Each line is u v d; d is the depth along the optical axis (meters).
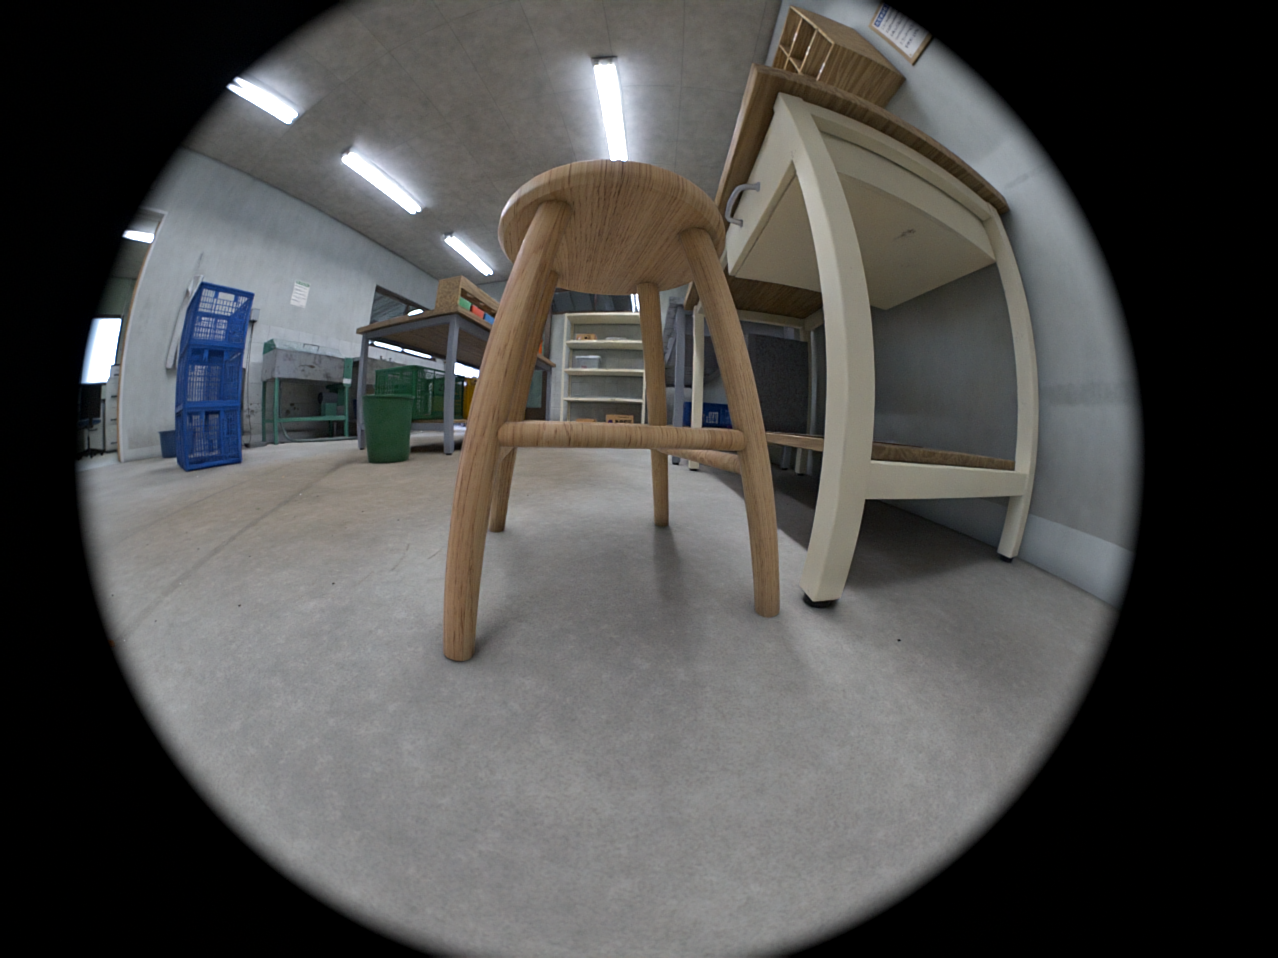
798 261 0.505
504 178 2.093
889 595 0.257
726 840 0.060
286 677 0.105
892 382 0.672
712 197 2.333
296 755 0.054
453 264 3.778
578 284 0.435
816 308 0.971
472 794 0.085
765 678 0.182
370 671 0.153
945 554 0.319
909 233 0.273
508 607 0.281
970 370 0.365
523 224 0.266
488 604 0.281
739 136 0.300
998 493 0.211
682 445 0.253
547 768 0.113
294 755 0.053
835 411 0.256
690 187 0.214
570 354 4.586
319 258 1.939
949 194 0.172
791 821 0.061
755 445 0.263
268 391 1.746
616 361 4.533
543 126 1.468
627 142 1.684
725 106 1.136
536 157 1.848
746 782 0.096
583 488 0.860
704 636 0.245
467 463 0.204
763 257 0.526
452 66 0.671
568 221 0.247
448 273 4.049
